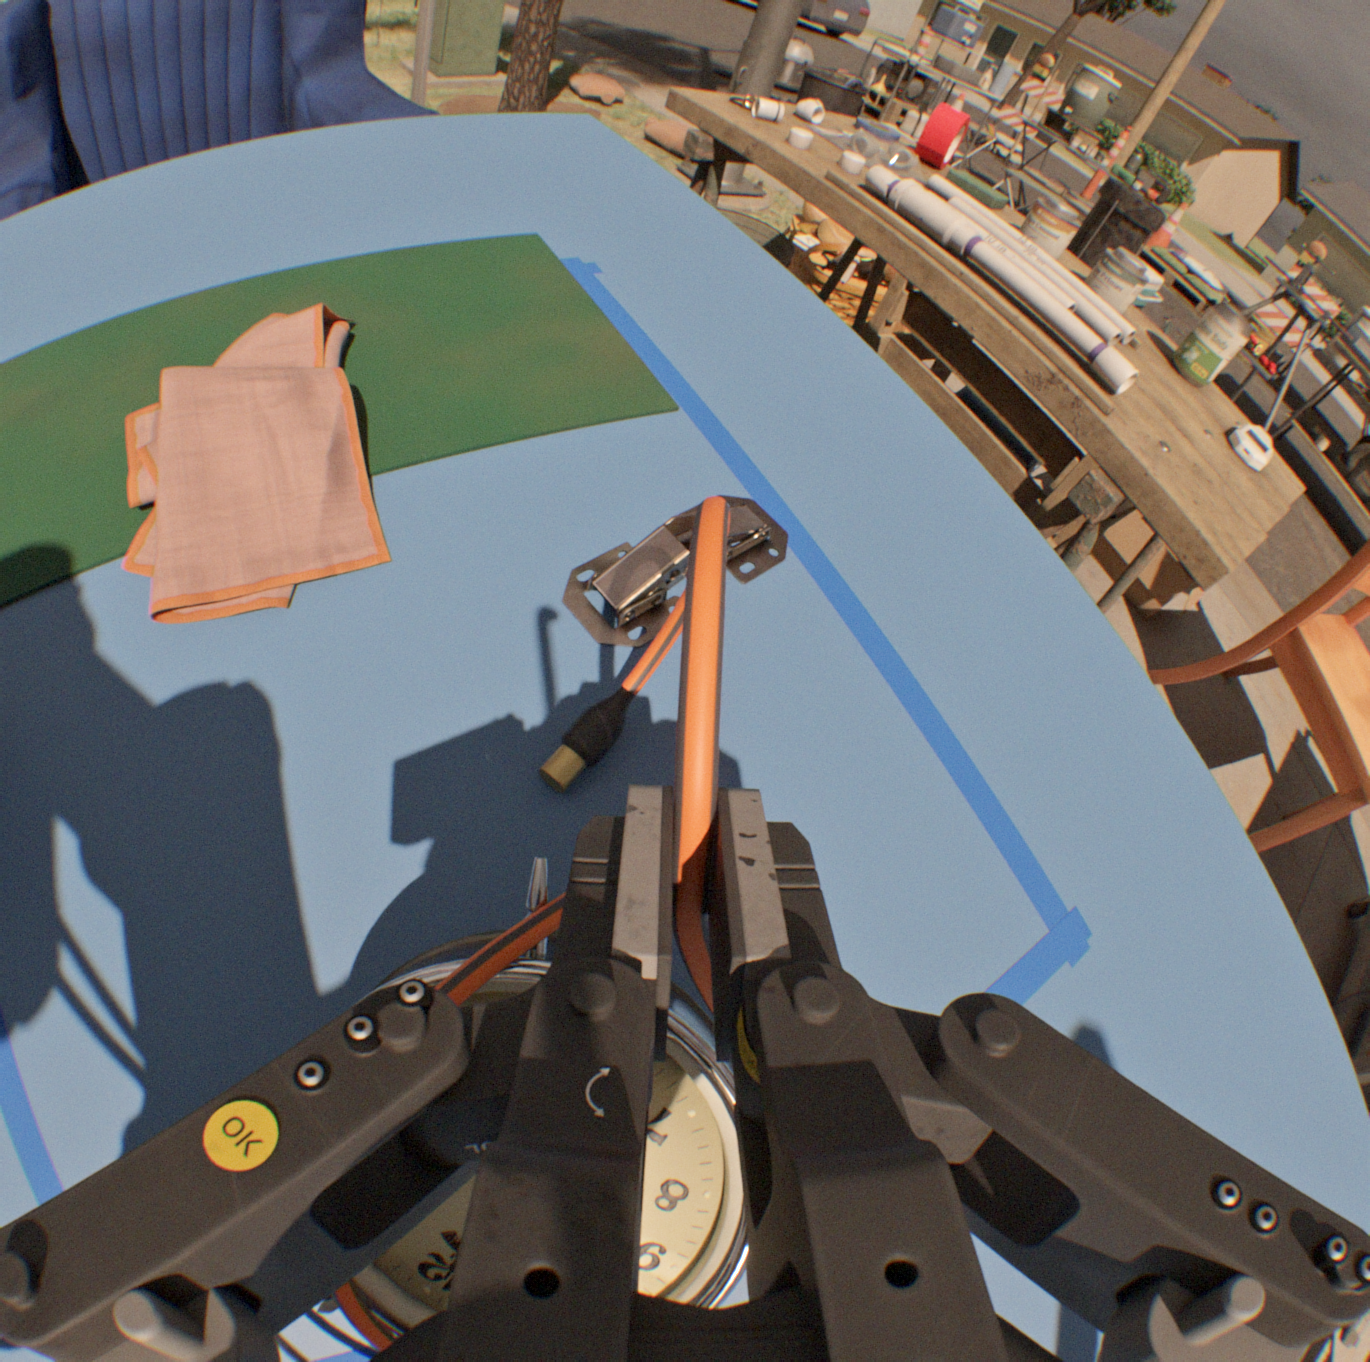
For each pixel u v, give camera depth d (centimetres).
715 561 10.3
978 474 38.5
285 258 33.3
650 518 29.3
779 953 7.0
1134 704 32.4
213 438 22.1
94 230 31.5
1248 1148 20.7
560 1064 5.4
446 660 23.4
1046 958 23.6
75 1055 13.0
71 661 18.8
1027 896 24.8
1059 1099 5.0
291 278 31.9
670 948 7.0
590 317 35.8
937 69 296.7
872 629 29.5
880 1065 5.5
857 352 42.1
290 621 22.4
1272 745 159.2
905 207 64.0
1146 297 305.9
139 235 32.0
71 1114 11.9
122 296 28.6
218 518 22.0
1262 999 25.2
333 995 17.0
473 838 20.6
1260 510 57.3
